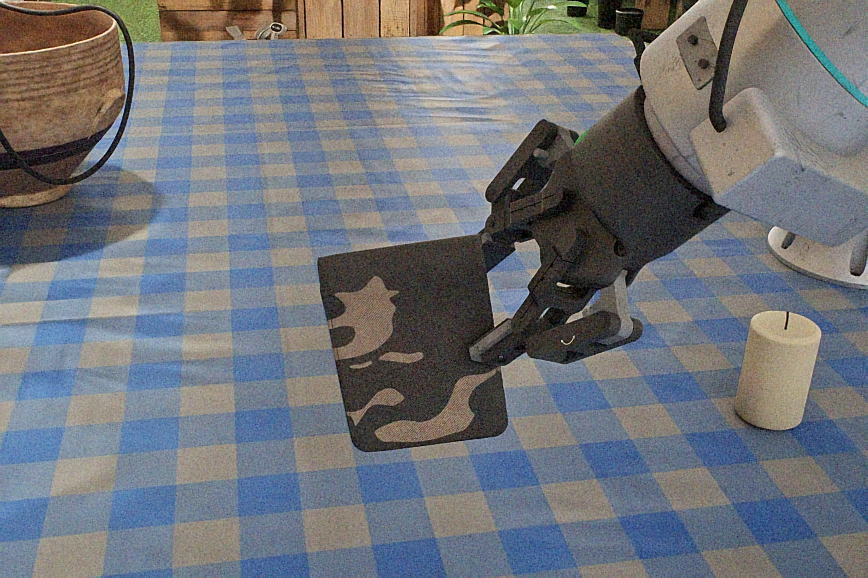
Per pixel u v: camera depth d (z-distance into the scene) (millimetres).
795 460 696
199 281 909
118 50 1030
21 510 628
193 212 1047
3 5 1073
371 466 677
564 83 1517
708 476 677
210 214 1044
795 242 970
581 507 645
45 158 989
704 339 841
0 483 650
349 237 1003
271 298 885
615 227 486
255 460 679
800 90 409
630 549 612
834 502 657
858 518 643
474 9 3240
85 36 1108
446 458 687
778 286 933
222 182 1124
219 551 600
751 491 664
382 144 1251
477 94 1454
